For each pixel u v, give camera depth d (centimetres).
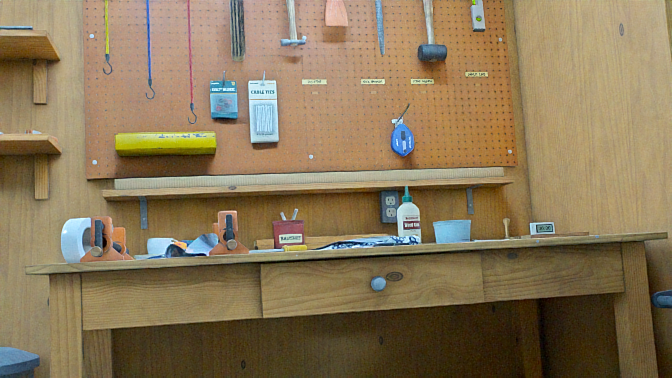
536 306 237.8
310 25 242.8
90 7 228.8
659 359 187.6
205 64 234.0
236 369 227.0
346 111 241.7
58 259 220.2
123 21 230.3
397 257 166.0
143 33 231.2
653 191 187.5
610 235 174.7
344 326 235.5
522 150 255.6
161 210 228.1
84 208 223.5
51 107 225.1
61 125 225.1
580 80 219.8
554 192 237.6
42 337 216.7
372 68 245.4
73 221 173.7
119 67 228.4
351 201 240.9
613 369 208.1
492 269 172.5
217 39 235.8
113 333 215.9
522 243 169.8
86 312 153.0
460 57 252.4
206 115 232.1
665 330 184.8
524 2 253.5
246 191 221.0
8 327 215.2
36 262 218.9
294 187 224.1
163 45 232.0
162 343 223.4
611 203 206.2
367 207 241.8
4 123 221.8
